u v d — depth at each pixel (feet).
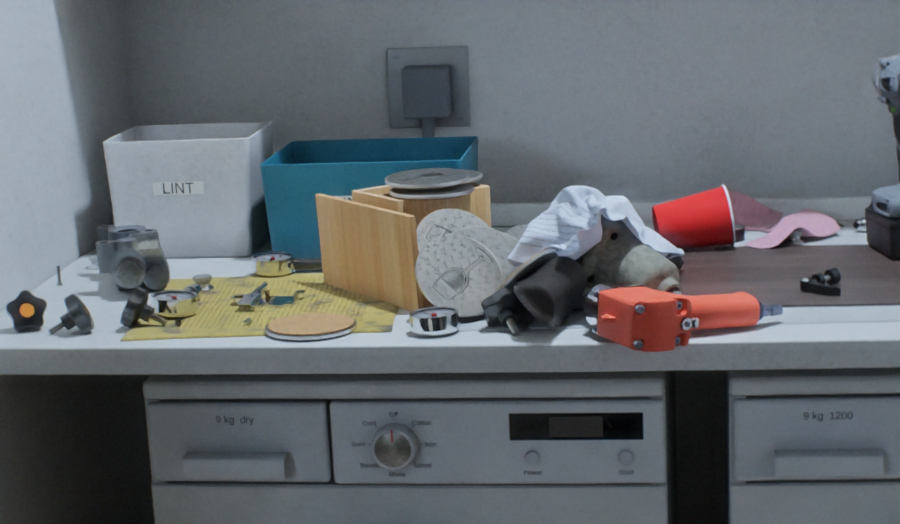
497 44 8.785
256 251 8.207
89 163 8.465
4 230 7.405
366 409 6.966
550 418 6.876
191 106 9.044
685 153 8.776
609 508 6.936
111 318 7.122
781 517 6.856
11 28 7.501
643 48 8.698
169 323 6.977
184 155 8.027
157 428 7.095
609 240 6.764
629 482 6.894
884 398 6.706
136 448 9.084
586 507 6.947
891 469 6.749
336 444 7.011
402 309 7.058
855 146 8.661
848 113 8.634
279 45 8.923
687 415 9.042
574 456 6.898
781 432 6.775
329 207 7.356
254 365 6.633
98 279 7.815
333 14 8.857
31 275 7.701
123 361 6.697
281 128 9.008
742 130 8.717
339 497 7.069
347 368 6.589
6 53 7.445
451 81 8.836
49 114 7.944
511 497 6.978
